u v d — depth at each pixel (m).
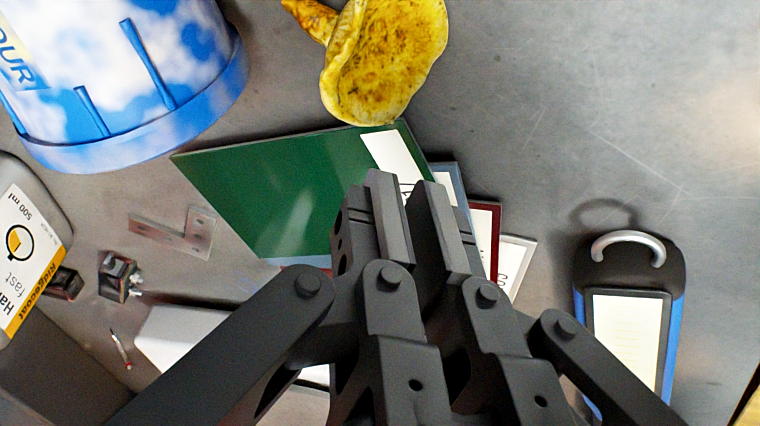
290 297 0.124
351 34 0.236
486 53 0.277
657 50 0.256
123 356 0.683
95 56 0.219
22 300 0.444
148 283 0.539
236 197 0.387
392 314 0.130
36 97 0.228
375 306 0.130
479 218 0.355
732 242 0.330
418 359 0.116
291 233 0.403
